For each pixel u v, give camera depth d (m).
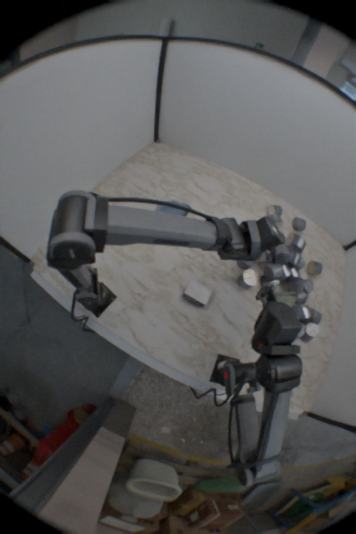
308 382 0.554
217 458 0.988
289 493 0.724
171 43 0.268
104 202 0.206
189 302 0.598
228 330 0.586
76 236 0.174
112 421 0.743
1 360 0.926
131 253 0.623
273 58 0.232
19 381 0.920
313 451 1.015
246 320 0.606
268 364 0.262
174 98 0.579
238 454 0.259
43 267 0.550
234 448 1.040
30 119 0.215
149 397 1.136
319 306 0.673
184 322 0.574
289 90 0.343
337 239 0.827
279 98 0.399
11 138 0.204
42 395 0.945
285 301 0.474
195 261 0.650
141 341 0.534
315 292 0.692
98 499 0.158
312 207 0.777
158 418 1.083
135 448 0.864
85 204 0.196
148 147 0.845
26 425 0.754
